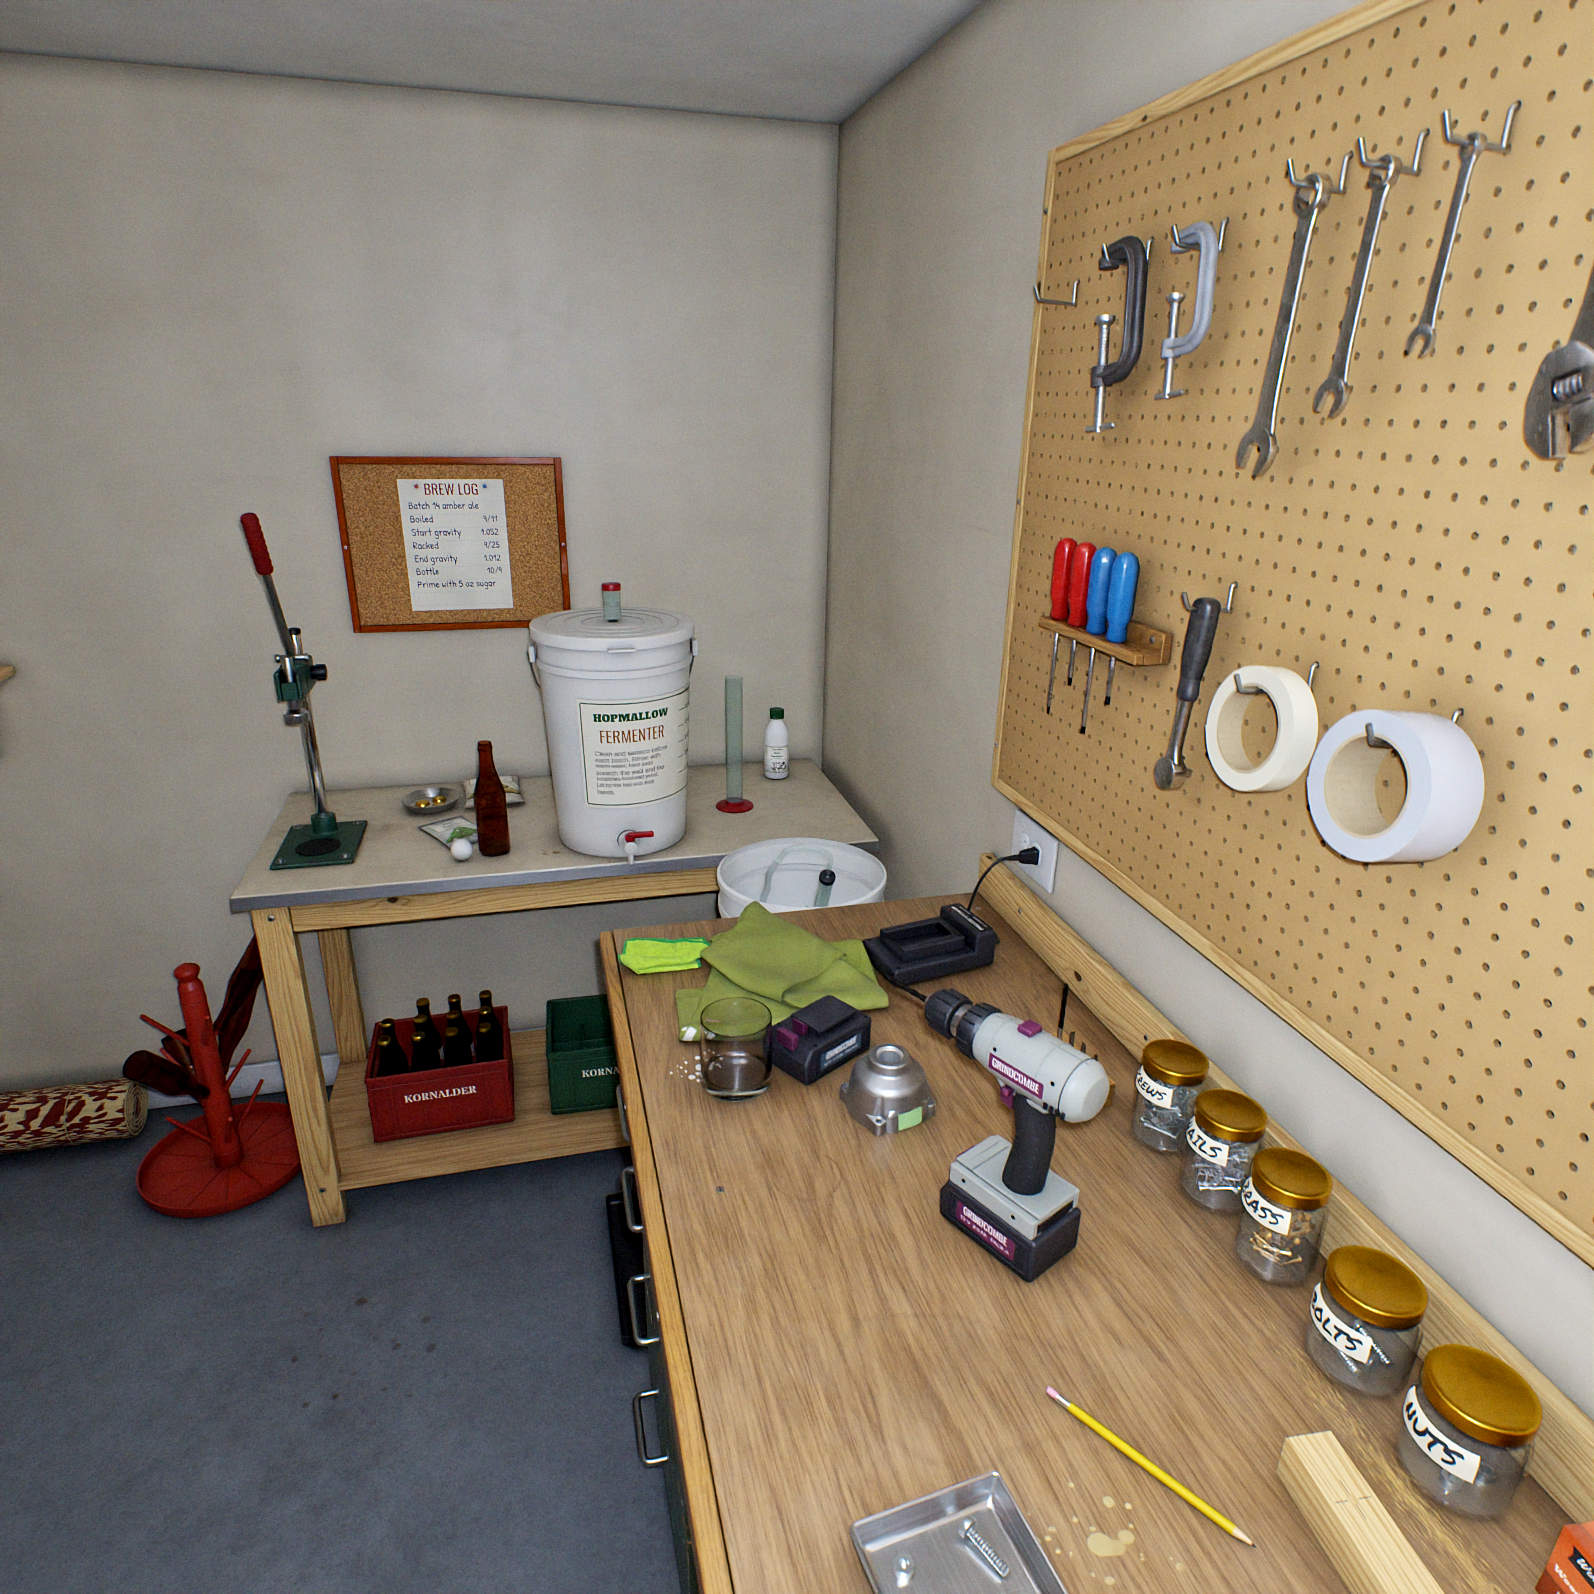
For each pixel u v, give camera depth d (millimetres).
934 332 1733
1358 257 786
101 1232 2135
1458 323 745
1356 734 780
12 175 1830
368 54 1747
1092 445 1233
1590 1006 688
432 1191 2262
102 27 1641
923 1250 962
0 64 1774
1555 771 700
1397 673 822
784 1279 928
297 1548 1555
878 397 2023
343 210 1970
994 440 1545
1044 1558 685
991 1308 902
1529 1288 778
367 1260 2077
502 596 2285
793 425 2325
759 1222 992
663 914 2683
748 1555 704
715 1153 1083
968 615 1685
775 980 1359
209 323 1981
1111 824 1256
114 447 2014
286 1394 1795
